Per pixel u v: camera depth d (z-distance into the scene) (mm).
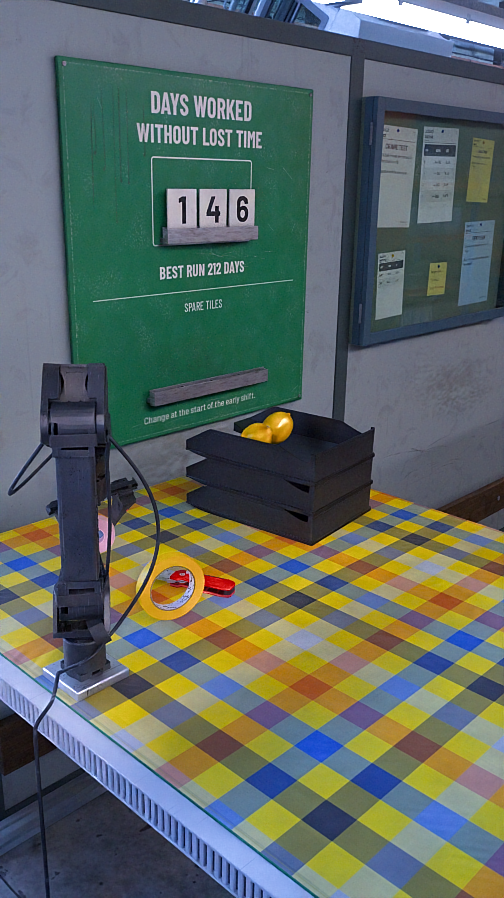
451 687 1207
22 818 1884
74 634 1170
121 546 1643
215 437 1750
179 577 1477
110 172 1804
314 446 1831
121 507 1501
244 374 2206
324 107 2267
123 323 1927
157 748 1066
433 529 1753
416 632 1352
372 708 1156
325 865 890
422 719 1134
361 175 2422
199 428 2215
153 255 1943
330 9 7196
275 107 2111
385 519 1799
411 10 3154
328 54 2228
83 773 2014
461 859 901
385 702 1169
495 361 3343
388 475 2962
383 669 1248
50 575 1519
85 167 1756
